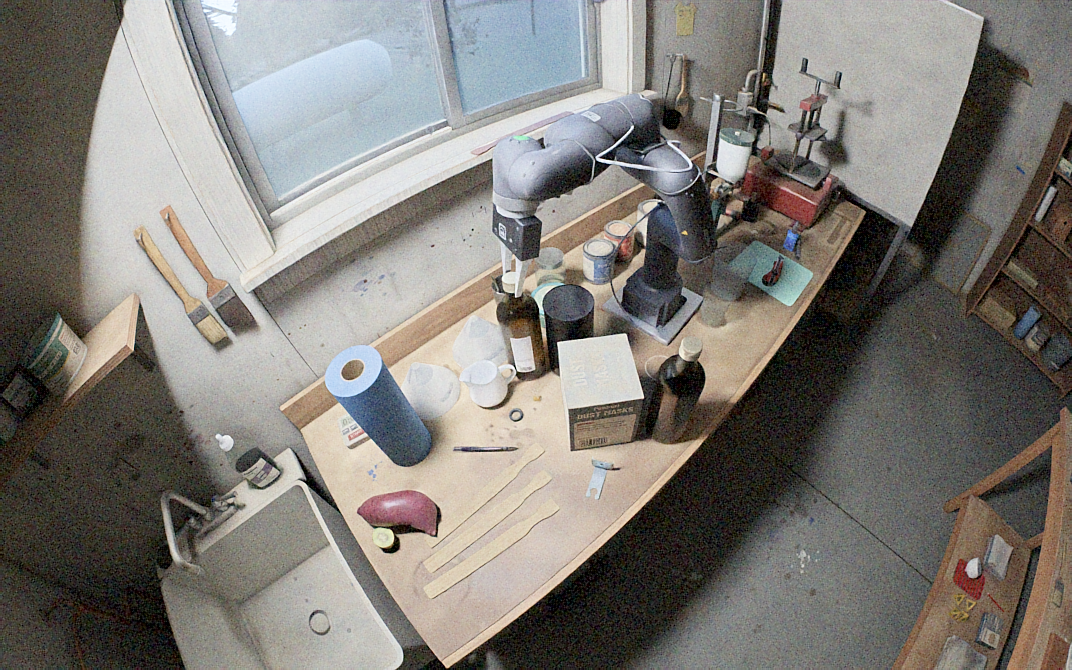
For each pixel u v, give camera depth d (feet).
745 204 4.090
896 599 3.454
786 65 4.490
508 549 2.238
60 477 1.363
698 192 2.052
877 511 4.392
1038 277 4.812
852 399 5.691
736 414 5.490
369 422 2.150
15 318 0.917
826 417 5.565
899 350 6.182
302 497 2.796
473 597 2.046
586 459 2.596
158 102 1.140
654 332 3.181
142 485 1.968
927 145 3.466
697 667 3.572
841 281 6.761
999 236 5.487
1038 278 4.820
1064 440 1.853
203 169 1.506
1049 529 1.541
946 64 2.599
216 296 1.898
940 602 2.732
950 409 5.146
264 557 2.761
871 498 4.547
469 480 2.554
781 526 4.600
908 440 4.991
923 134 3.433
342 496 2.496
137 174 1.261
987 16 3.052
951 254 6.730
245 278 1.955
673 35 3.210
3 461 0.770
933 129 3.268
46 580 1.235
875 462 4.897
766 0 3.617
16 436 0.883
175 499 2.050
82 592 1.600
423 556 2.221
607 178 3.839
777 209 4.222
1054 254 4.202
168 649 2.221
